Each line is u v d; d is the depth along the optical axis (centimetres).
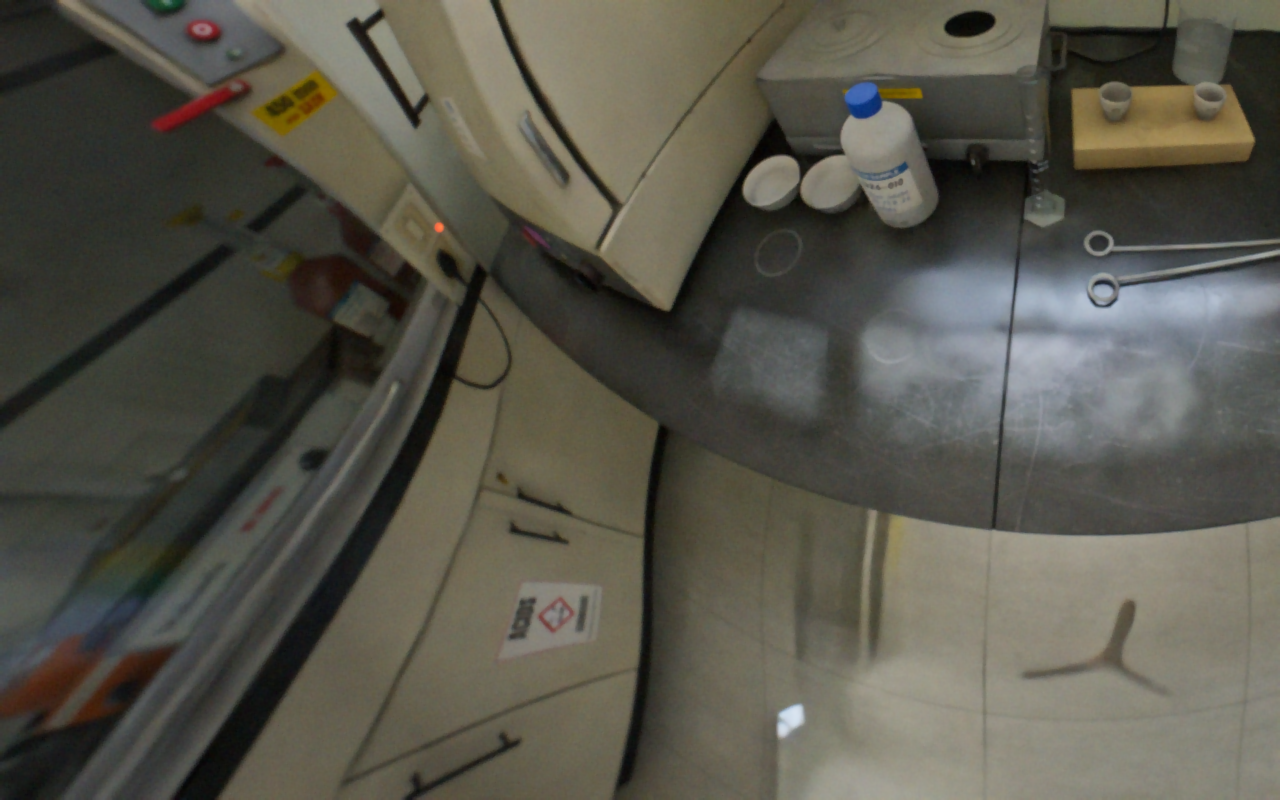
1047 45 61.5
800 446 30.1
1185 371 37.1
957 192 53.6
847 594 56.3
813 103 49.8
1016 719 30.4
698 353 35.1
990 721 28.9
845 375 36.2
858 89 41.1
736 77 51.9
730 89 50.7
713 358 35.1
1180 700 34.6
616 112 31.4
